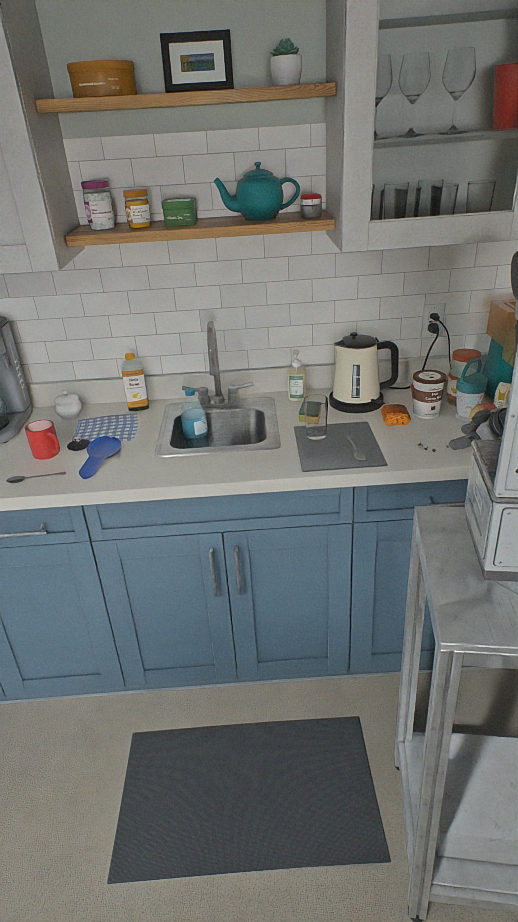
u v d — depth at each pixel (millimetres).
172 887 1596
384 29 1411
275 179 1683
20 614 1854
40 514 1676
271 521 1710
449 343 1994
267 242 1894
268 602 1872
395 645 1987
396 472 1612
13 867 1665
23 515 1666
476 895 1423
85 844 1702
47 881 1629
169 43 1563
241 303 1986
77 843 1706
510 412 918
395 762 1819
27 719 2065
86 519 1681
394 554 1797
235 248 1899
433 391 1816
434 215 1586
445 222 1588
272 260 1922
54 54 1646
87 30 1623
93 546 1728
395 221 1581
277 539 1743
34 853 1692
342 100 1462
